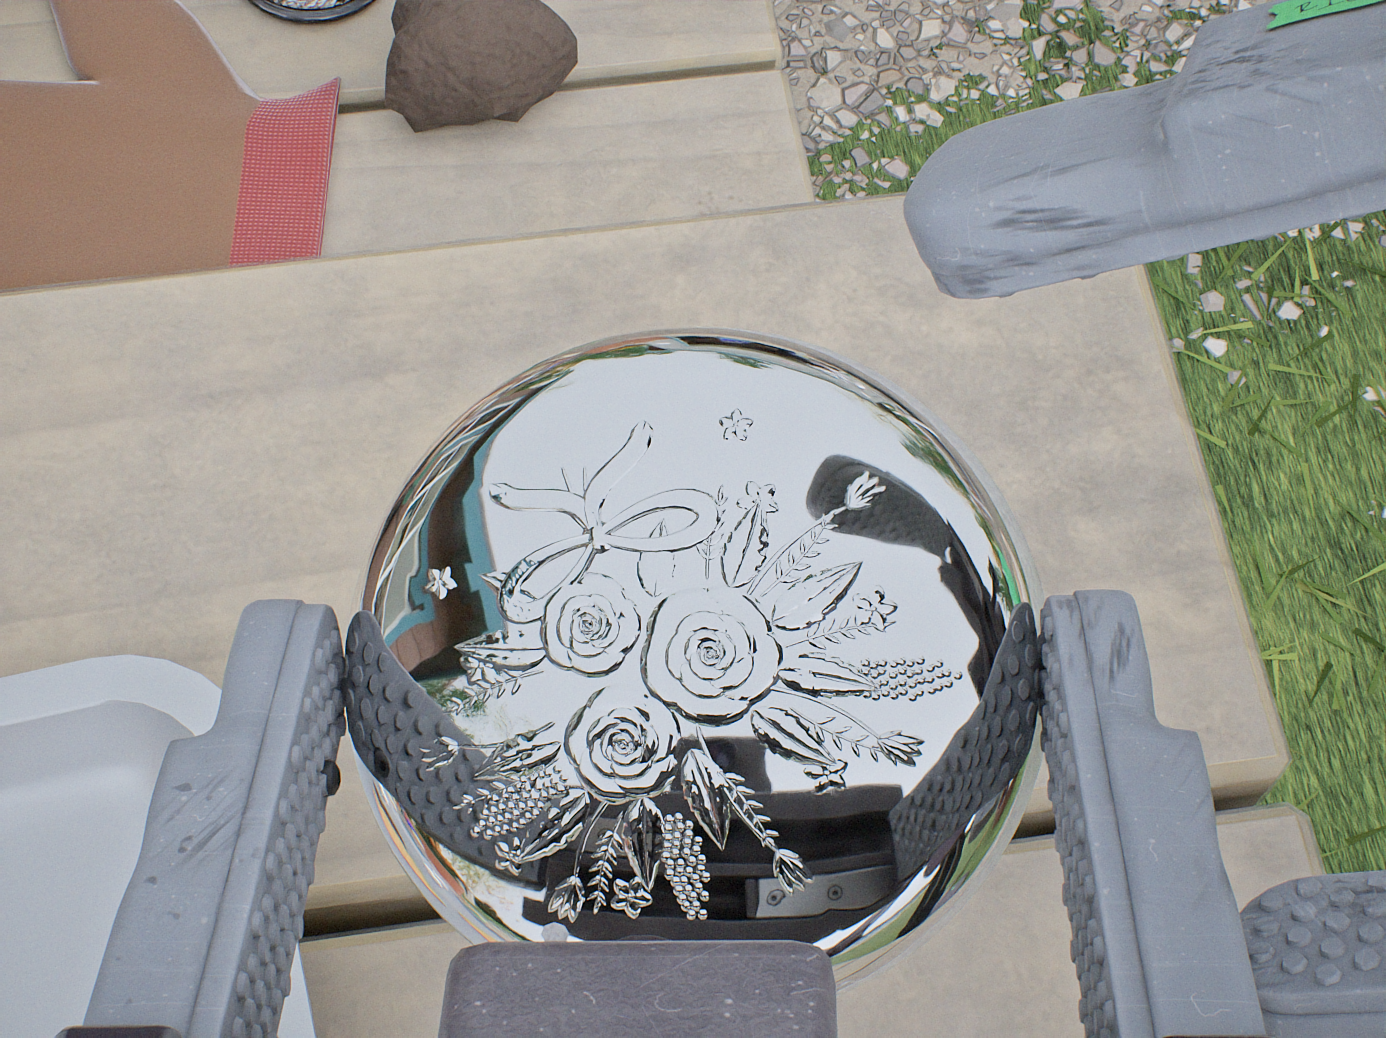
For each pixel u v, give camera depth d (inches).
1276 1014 10.07
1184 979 8.60
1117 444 17.49
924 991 15.45
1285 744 48.25
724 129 33.83
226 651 16.43
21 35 34.18
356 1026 15.20
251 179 32.78
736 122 33.90
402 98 32.76
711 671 10.18
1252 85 7.51
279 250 32.21
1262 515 50.80
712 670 10.18
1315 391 52.36
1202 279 53.69
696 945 7.09
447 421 17.38
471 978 7.02
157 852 9.38
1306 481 51.18
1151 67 56.58
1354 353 52.88
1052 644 10.43
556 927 7.23
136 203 32.54
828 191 54.49
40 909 15.38
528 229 32.88
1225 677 16.61
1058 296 18.11
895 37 56.74
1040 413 17.60
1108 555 17.05
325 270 17.98
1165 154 7.73
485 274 18.01
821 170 54.76
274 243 32.27
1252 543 50.31
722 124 33.87
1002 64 56.46
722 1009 6.87
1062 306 18.06
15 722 15.10
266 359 17.58
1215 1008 8.49
